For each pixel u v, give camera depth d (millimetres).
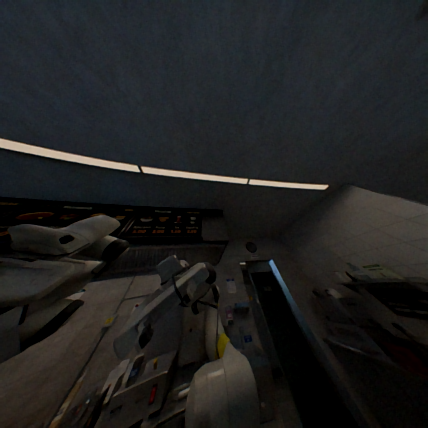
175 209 1671
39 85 842
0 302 240
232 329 1481
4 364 1258
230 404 341
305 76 882
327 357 1504
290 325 2413
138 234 1176
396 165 1608
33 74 817
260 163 1303
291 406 2127
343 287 1729
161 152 1109
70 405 1065
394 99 1092
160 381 845
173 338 1277
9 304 247
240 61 791
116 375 1100
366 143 1319
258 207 1923
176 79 809
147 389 827
